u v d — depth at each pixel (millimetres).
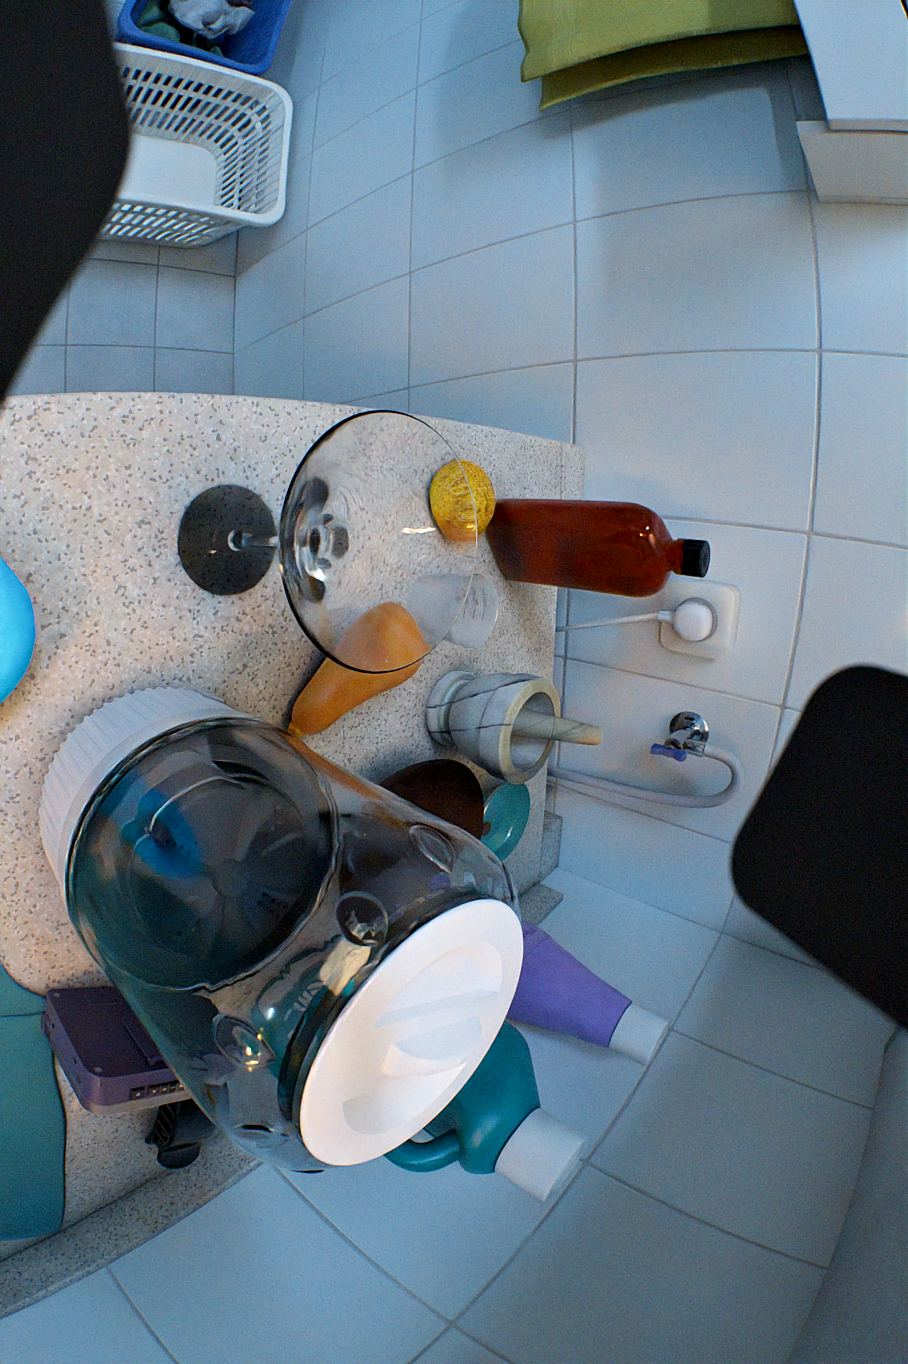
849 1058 472
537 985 502
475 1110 321
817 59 204
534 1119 326
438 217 655
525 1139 310
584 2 310
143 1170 332
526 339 643
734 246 448
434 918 161
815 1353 161
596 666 725
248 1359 204
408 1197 374
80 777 225
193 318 963
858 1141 372
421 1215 357
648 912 752
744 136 379
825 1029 519
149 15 437
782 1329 213
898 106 190
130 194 578
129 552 274
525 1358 229
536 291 611
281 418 327
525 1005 494
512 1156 304
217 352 1037
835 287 402
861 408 434
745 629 585
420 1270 306
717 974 628
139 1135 329
